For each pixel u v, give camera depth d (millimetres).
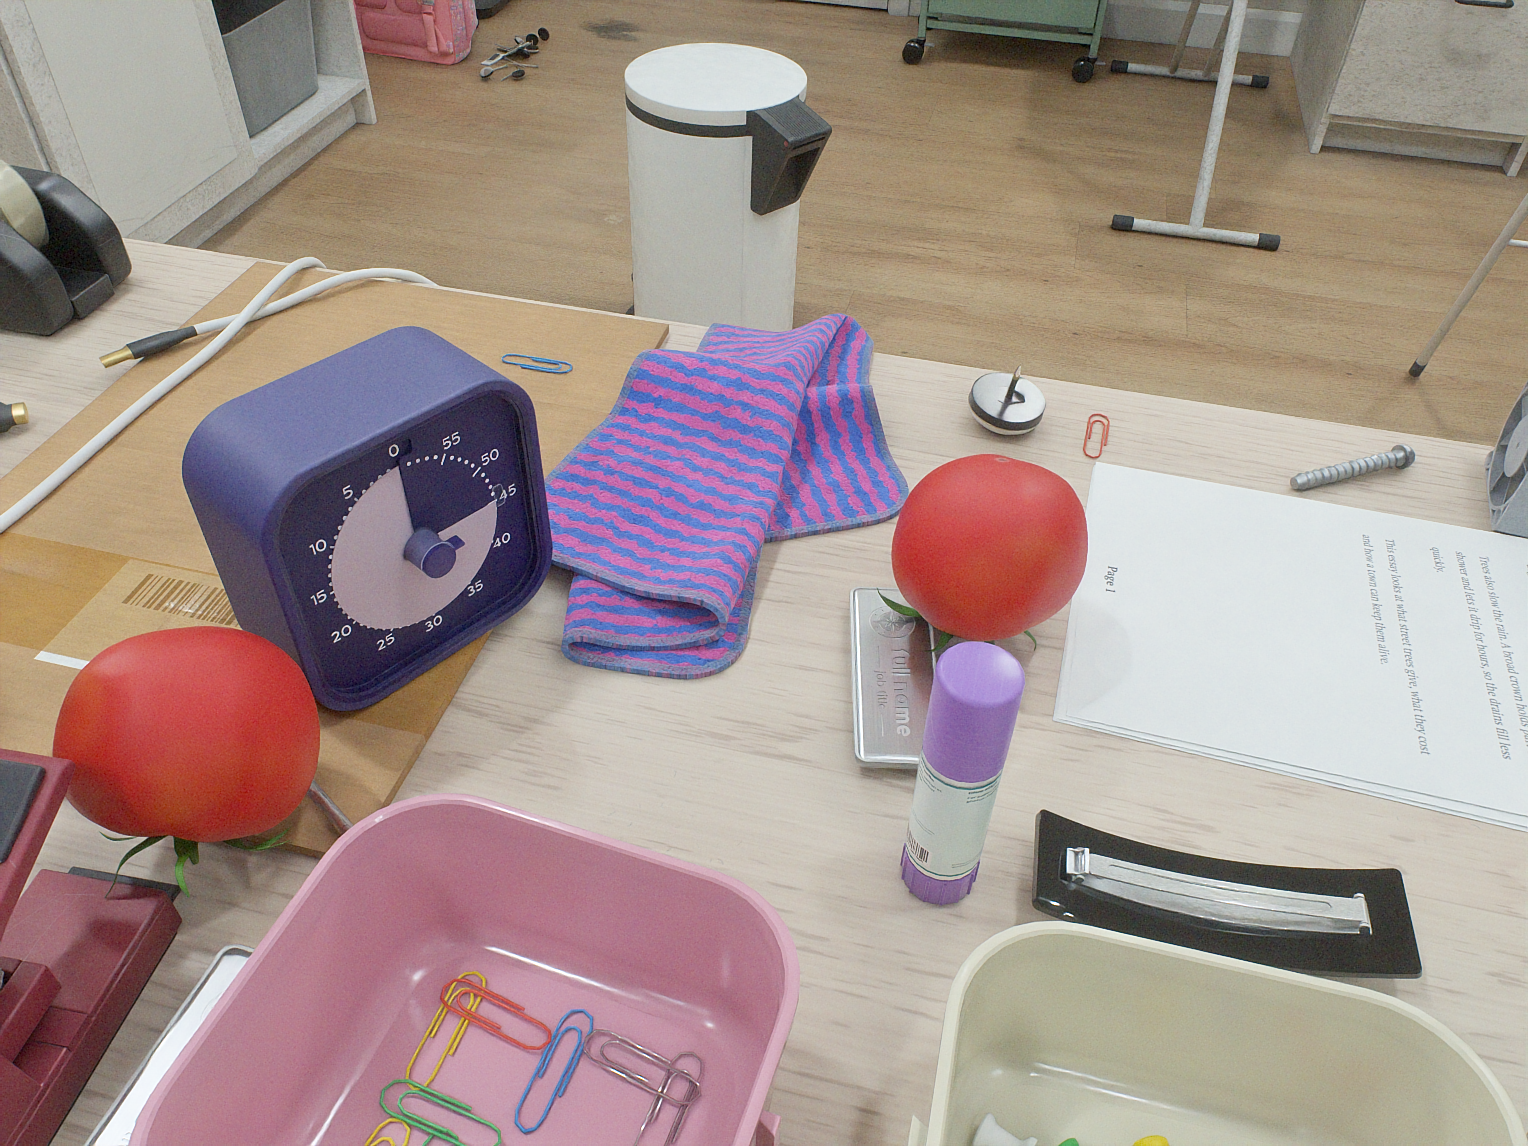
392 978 305
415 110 2641
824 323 520
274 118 2326
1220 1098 285
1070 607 419
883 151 2533
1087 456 484
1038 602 362
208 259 588
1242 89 2839
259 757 294
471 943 315
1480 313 2083
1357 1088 269
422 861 295
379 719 368
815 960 317
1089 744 373
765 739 372
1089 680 391
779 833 346
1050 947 266
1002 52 2989
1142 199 2388
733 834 346
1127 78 2876
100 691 288
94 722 286
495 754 365
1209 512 457
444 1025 299
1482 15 2314
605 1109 284
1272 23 2971
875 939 322
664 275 1775
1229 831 350
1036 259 2194
